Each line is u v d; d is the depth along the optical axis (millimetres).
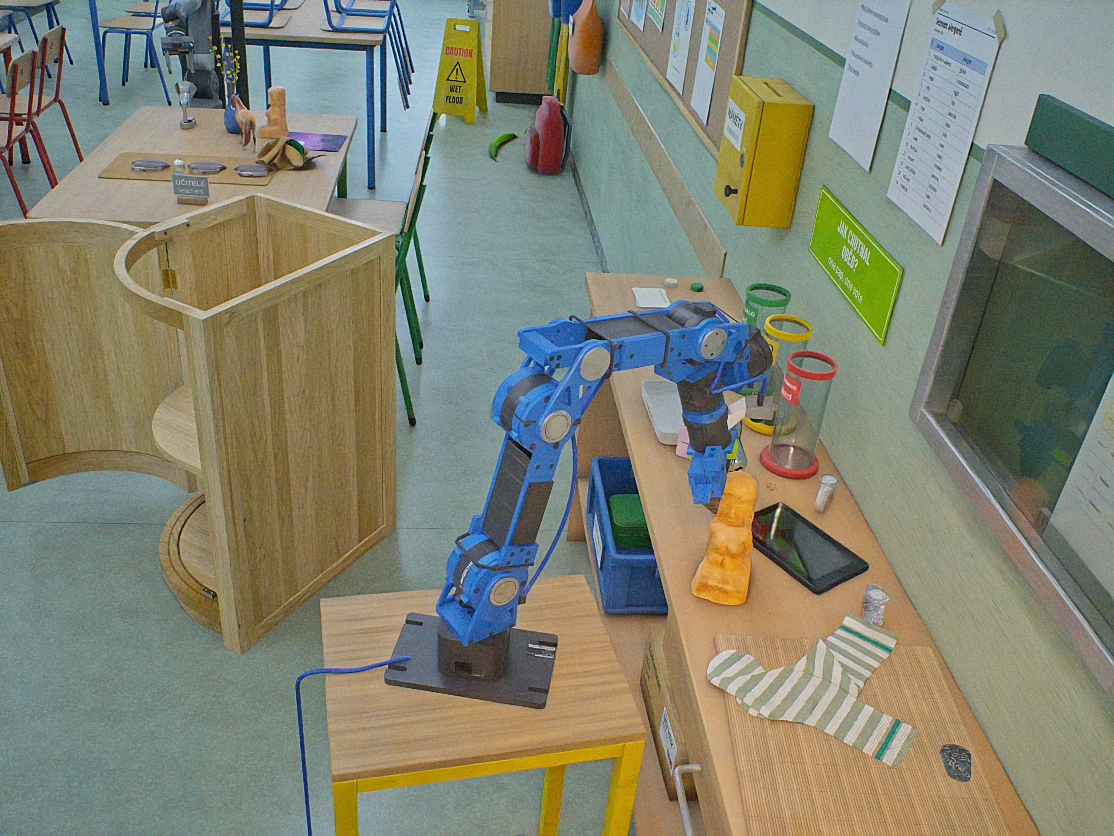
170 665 2305
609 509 2479
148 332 2516
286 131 3491
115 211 2781
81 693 2210
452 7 10213
